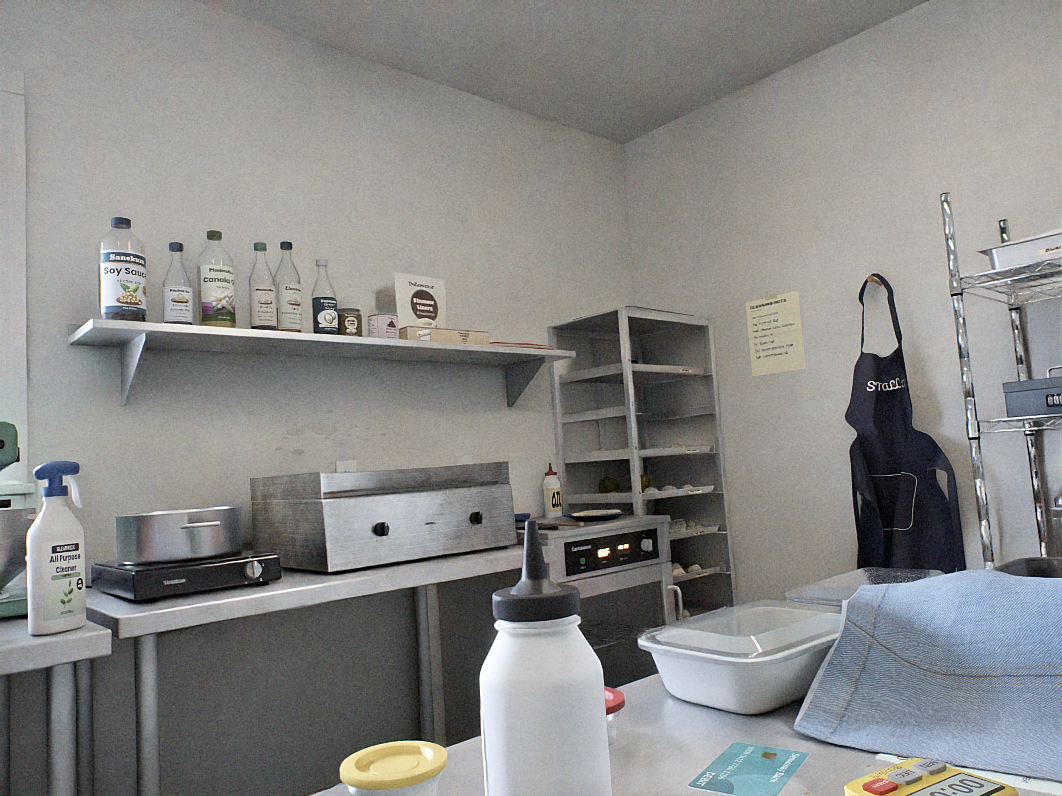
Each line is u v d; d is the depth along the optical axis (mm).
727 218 3001
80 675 1769
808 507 2738
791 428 2790
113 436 1944
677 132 3186
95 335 1812
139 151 2063
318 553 1756
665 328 3156
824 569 2691
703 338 3078
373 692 2329
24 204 1859
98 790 1836
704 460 3068
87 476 1896
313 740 2191
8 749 1671
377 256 2513
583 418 2850
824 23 2545
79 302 1928
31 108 1907
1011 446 2267
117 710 1881
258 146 2286
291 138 2359
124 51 2067
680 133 3174
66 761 1201
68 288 1915
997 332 2298
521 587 378
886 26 2553
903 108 2509
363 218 2494
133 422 1978
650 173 3289
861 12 2495
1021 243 1906
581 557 2199
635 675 2530
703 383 3076
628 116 3134
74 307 1919
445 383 2633
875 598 757
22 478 1794
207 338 1938
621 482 3154
